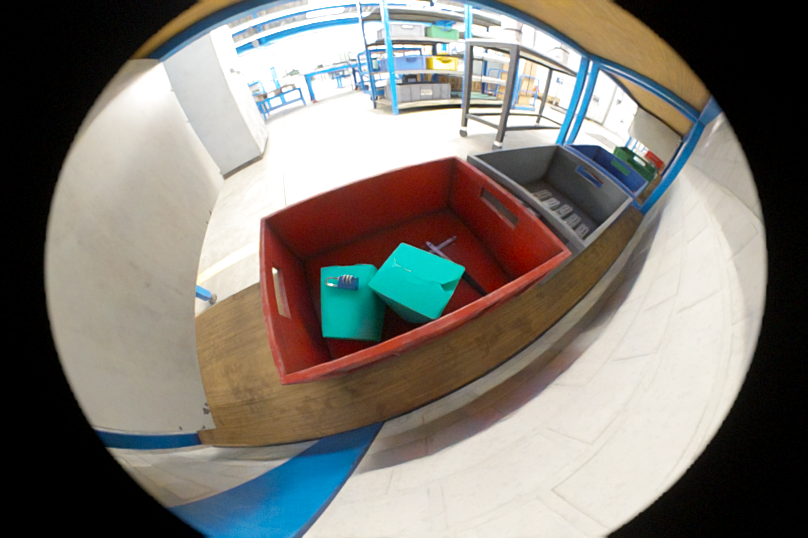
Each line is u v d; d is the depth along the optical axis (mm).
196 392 96
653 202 413
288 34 1921
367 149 1127
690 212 128
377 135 1261
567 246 262
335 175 978
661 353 66
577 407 105
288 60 2917
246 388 286
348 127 1450
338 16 1628
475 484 75
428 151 1062
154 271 106
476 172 325
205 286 657
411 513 54
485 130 1286
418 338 186
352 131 1370
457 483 84
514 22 273
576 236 239
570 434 78
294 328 248
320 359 272
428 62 1153
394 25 658
